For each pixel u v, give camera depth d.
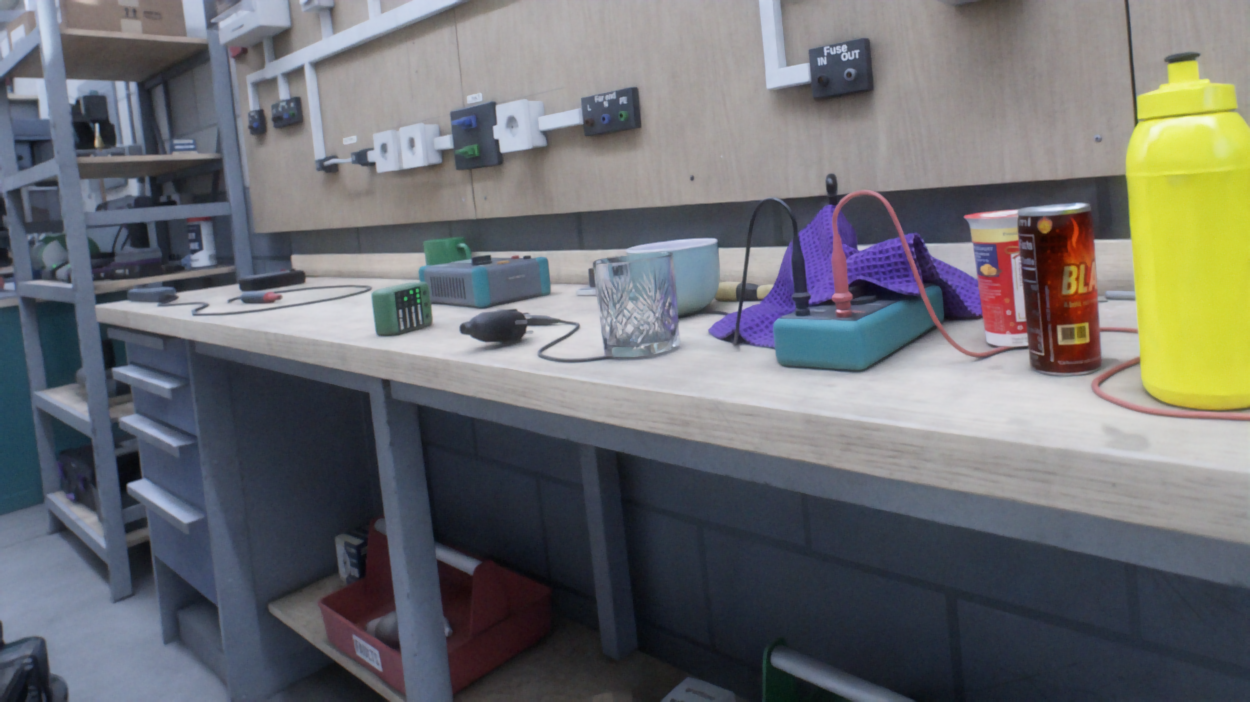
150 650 1.826
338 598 1.467
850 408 0.524
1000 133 0.850
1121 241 0.803
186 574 1.674
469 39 1.468
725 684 1.251
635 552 1.362
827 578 1.103
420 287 1.031
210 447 1.543
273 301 1.512
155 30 2.267
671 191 1.169
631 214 1.288
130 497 2.205
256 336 1.172
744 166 1.077
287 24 1.953
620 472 1.367
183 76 2.642
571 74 1.290
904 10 0.908
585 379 0.678
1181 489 0.388
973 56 0.861
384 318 0.988
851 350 0.612
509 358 0.788
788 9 1.009
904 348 0.677
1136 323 0.682
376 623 1.400
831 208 0.867
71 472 2.496
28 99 4.056
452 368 0.817
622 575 1.314
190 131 2.655
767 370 0.647
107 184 3.342
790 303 0.907
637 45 1.187
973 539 0.956
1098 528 0.464
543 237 1.444
